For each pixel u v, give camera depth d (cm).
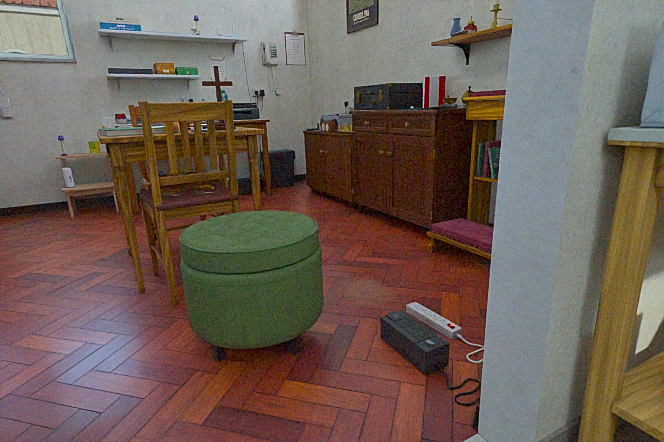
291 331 130.0
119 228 301.5
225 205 186.0
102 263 232.6
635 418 80.9
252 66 414.7
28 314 176.7
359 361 135.5
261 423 110.7
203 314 127.0
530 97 77.1
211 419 112.9
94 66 351.8
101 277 212.8
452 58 262.7
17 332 162.6
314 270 134.4
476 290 183.4
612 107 74.5
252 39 408.7
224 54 399.3
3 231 304.1
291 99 442.7
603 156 76.9
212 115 169.4
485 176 227.4
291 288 126.4
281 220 149.1
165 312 173.3
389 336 141.7
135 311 175.2
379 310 168.3
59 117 348.4
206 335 129.1
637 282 77.8
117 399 122.4
